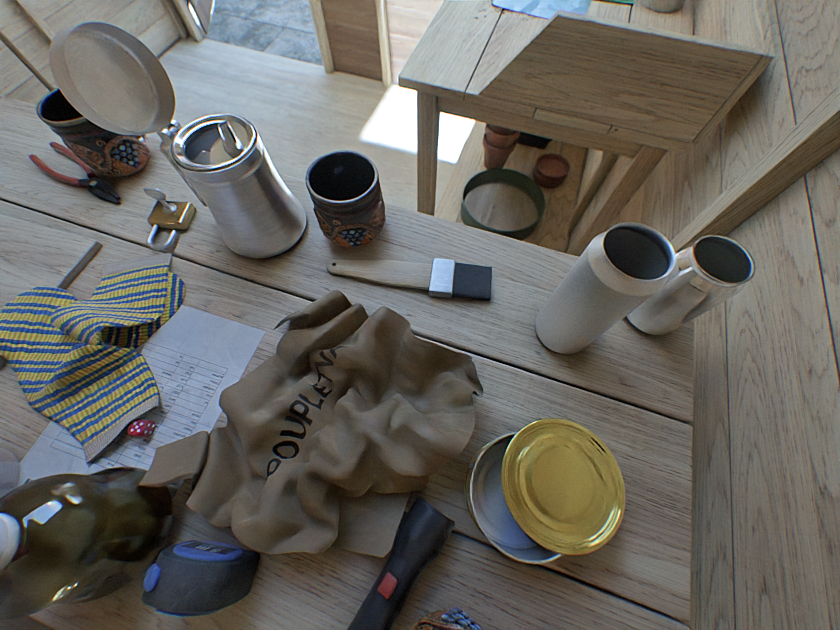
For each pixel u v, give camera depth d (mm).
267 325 422
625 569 324
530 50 558
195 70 2042
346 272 443
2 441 362
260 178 379
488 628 304
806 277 364
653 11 781
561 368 405
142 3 1919
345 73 2054
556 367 406
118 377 387
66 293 424
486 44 719
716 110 546
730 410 406
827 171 378
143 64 354
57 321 389
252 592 312
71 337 407
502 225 1260
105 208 494
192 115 1876
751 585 321
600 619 308
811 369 329
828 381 311
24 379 385
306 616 306
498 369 404
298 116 1887
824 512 283
